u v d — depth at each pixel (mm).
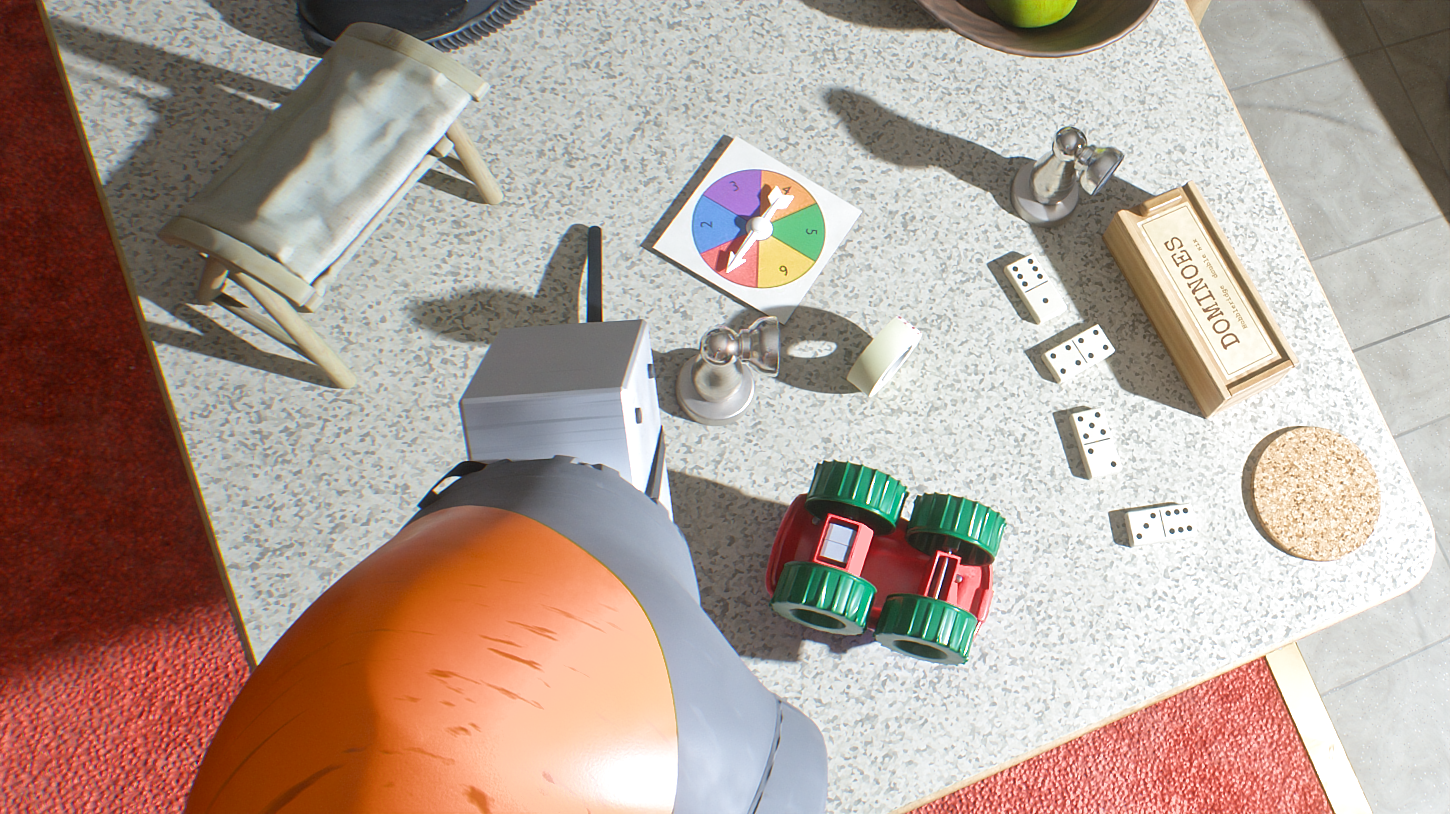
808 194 1171
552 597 451
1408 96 2272
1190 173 1274
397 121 946
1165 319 1197
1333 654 1976
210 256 911
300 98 967
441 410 1055
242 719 415
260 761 401
